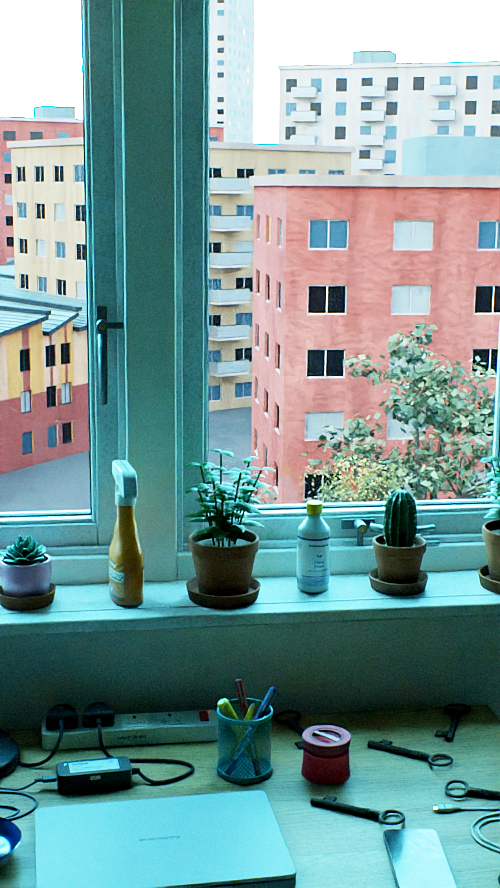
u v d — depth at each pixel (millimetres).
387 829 1622
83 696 1971
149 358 2007
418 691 2055
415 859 1551
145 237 1965
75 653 1954
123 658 1967
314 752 1764
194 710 2004
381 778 1781
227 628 1982
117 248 1980
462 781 1755
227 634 1984
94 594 2016
